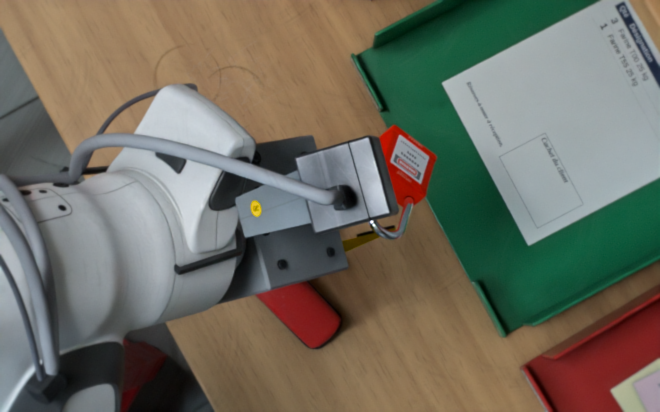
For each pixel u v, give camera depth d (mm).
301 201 752
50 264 711
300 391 1166
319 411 1165
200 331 1169
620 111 1178
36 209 730
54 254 720
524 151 1176
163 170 793
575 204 1173
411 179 969
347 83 1185
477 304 1171
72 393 745
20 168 1942
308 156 745
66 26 1188
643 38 1183
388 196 739
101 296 742
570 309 1171
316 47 1187
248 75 1185
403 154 978
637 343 1167
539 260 1171
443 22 1186
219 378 1166
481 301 1167
